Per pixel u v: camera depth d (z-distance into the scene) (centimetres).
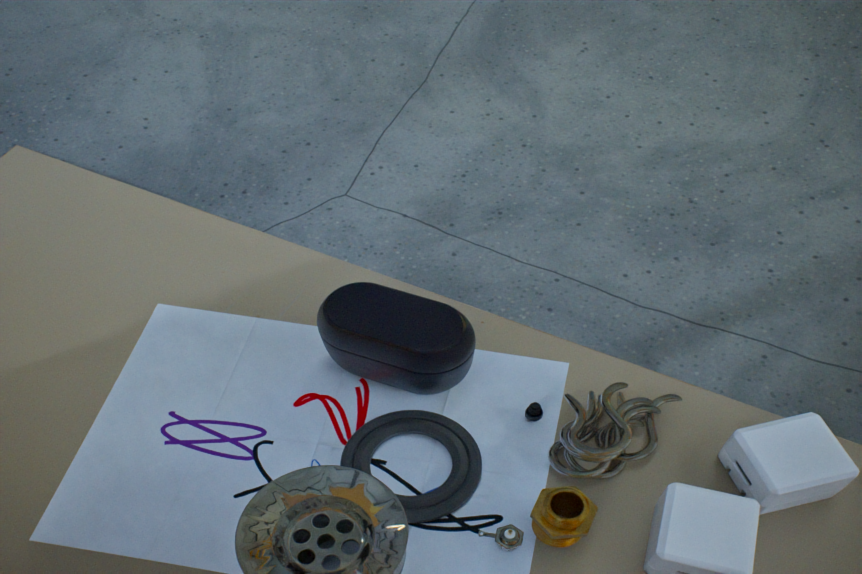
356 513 43.7
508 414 53.4
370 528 43.0
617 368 55.1
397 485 51.0
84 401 54.7
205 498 50.9
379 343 49.3
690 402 53.7
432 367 49.3
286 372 55.5
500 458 51.8
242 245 61.4
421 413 52.9
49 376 55.8
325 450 52.4
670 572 46.2
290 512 43.5
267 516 42.9
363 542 43.2
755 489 48.1
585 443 52.3
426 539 49.2
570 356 55.7
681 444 52.1
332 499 43.8
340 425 53.3
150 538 49.6
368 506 43.2
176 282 59.7
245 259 60.7
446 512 49.4
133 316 58.2
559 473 51.3
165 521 50.2
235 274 60.0
